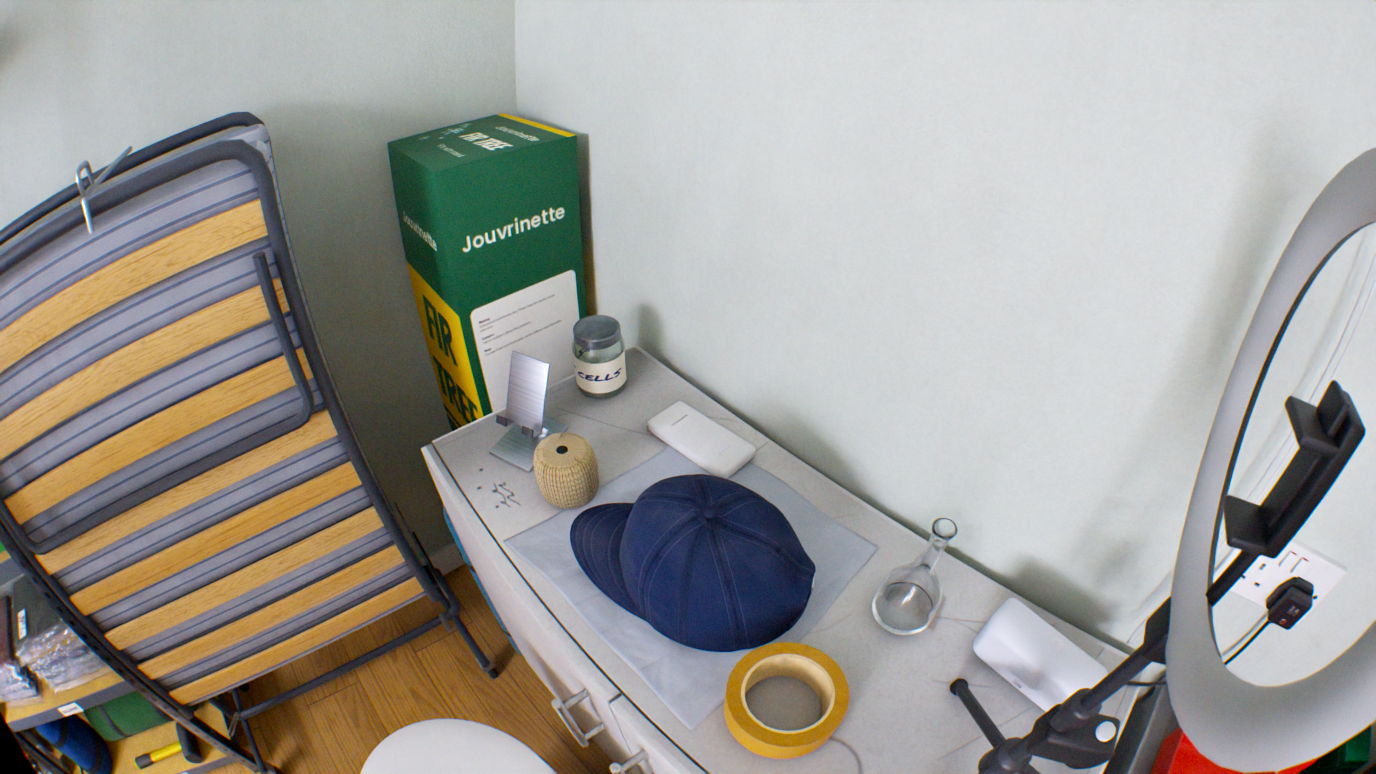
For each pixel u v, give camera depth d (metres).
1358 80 0.200
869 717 0.427
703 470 0.706
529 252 0.853
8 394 0.173
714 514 0.509
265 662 0.572
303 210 0.763
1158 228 0.367
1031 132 0.420
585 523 0.582
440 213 0.705
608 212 0.896
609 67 0.777
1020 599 0.540
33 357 0.219
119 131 0.418
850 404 0.666
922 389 0.585
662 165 0.763
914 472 0.628
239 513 0.527
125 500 0.346
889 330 0.592
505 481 0.651
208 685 0.459
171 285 0.402
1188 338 0.370
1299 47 0.231
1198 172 0.329
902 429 0.622
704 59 0.646
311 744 0.707
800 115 0.580
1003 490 0.547
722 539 0.501
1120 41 0.339
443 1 0.812
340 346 0.903
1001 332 0.500
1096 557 0.481
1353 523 0.255
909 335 0.576
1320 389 0.282
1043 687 0.403
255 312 0.498
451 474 0.652
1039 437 0.500
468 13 0.860
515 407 0.698
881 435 0.647
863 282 0.596
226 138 0.516
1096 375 0.441
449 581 1.257
